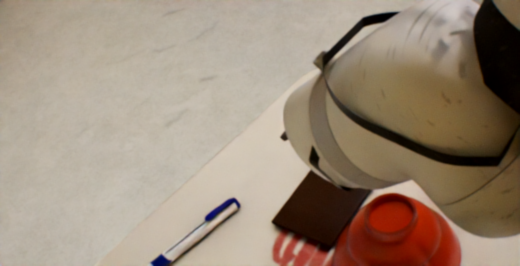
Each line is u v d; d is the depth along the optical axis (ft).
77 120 6.048
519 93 1.069
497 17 1.071
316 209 2.555
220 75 6.025
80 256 5.048
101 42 6.729
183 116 5.788
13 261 5.148
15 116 6.281
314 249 2.474
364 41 1.262
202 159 5.426
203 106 5.815
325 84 1.348
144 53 6.460
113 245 5.053
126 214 5.222
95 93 6.236
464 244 2.350
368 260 2.224
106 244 5.072
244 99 5.765
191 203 2.734
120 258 2.629
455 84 1.100
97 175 5.555
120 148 5.701
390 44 1.152
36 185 5.631
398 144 1.187
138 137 5.740
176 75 6.151
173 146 5.585
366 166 1.308
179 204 2.744
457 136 1.123
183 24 6.624
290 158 2.778
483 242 2.337
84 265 4.986
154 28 6.685
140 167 5.511
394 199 2.286
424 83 1.105
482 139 1.127
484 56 1.100
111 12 7.034
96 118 6.010
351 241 2.283
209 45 6.328
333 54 1.331
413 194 2.535
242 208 2.665
